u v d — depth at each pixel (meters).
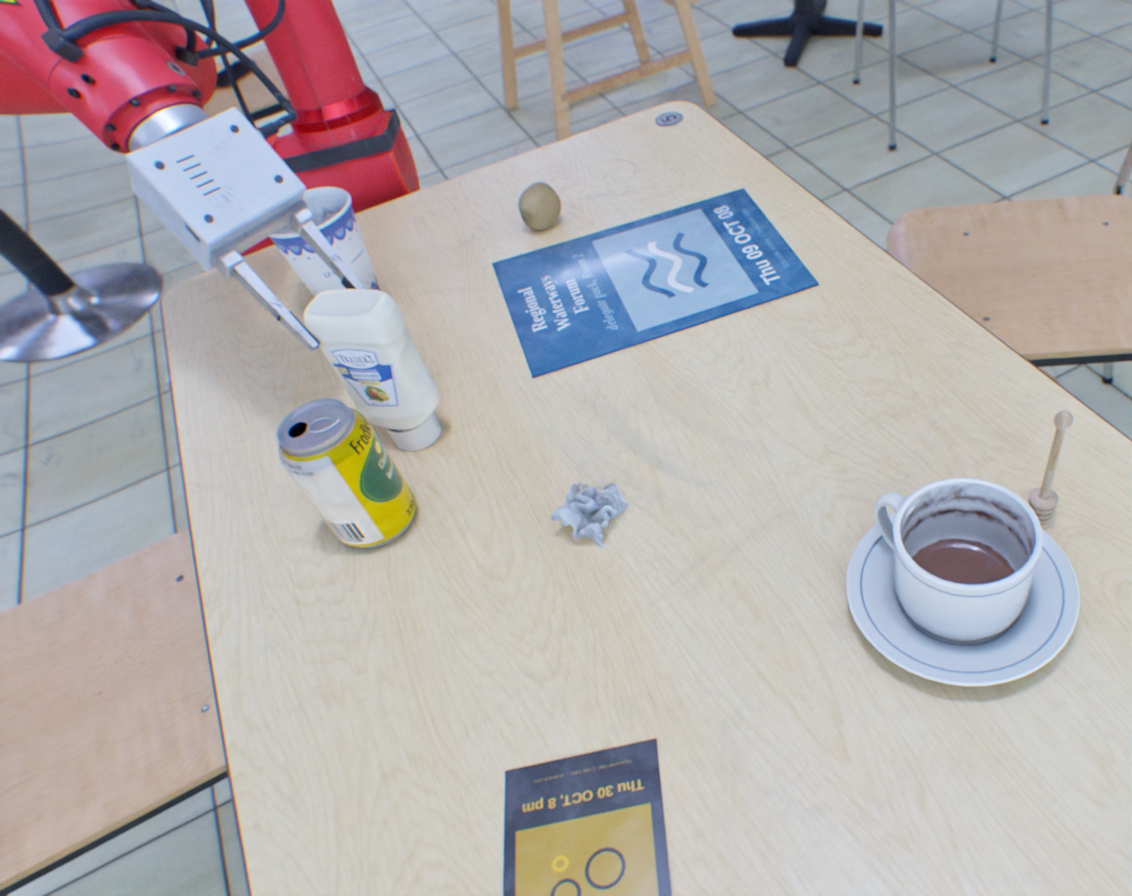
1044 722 0.545
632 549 0.668
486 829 0.535
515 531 0.692
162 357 2.179
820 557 0.645
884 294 0.847
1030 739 0.539
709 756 0.551
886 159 2.453
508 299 0.897
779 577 0.637
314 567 0.688
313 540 0.707
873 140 2.530
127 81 0.600
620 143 1.101
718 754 0.552
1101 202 1.423
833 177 2.418
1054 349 1.200
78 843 0.864
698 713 0.572
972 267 1.344
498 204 1.031
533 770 0.555
